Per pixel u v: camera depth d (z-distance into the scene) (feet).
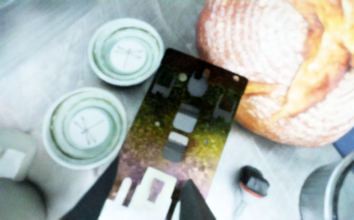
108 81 0.897
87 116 0.902
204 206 0.347
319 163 0.917
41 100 0.944
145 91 0.972
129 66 0.968
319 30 0.630
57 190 0.851
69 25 1.033
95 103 0.911
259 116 0.771
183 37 1.052
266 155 0.917
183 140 0.623
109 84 0.975
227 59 0.765
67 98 0.878
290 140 0.788
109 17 1.066
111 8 1.080
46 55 1.000
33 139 0.763
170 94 0.651
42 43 0.991
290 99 0.706
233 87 0.647
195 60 0.666
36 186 0.852
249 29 0.722
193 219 0.344
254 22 0.717
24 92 0.950
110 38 0.992
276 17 0.682
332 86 0.652
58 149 0.839
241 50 0.734
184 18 1.081
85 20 1.057
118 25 0.984
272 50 0.684
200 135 0.622
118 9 1.080
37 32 0.931
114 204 0.845
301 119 0.716
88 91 0.885
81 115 0.902
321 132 0.737
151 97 0.643
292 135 0.766
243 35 0.730
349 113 0.710
